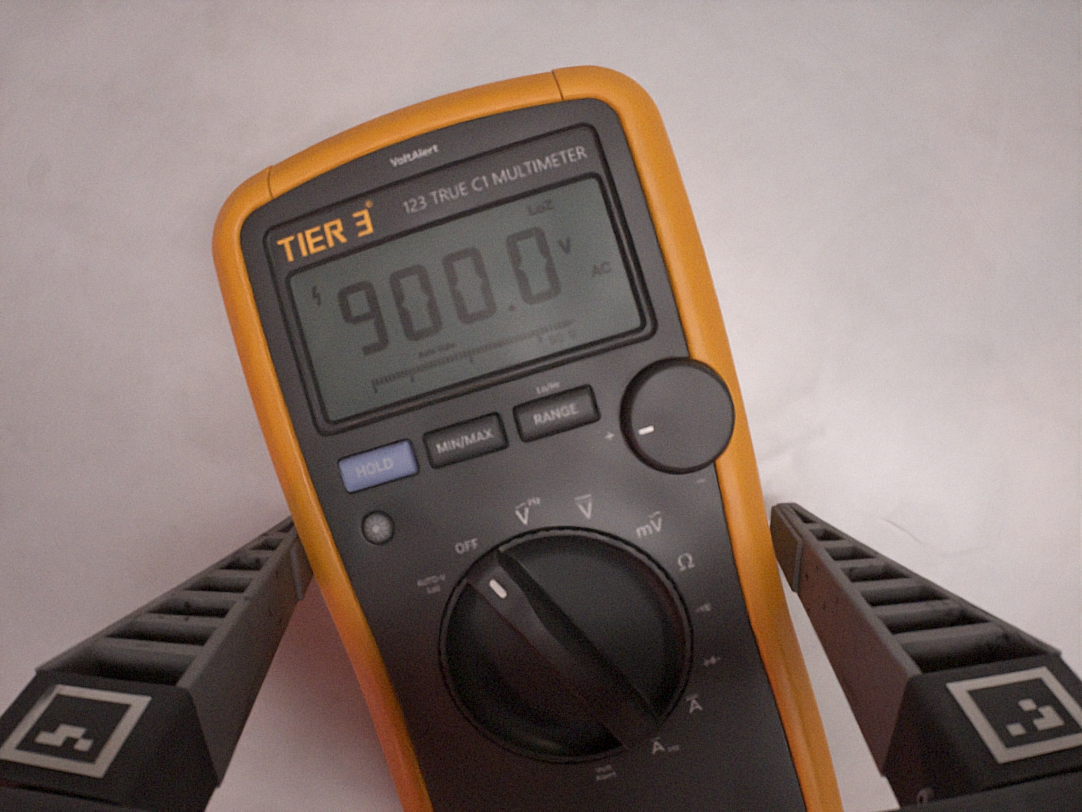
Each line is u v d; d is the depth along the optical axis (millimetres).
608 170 130
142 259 173
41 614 180
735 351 166
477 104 130
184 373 173
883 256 163
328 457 135
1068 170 159
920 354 164
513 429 133
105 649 100
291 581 137
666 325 131
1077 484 163
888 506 166
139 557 177
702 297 131
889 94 161
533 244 133
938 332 163
